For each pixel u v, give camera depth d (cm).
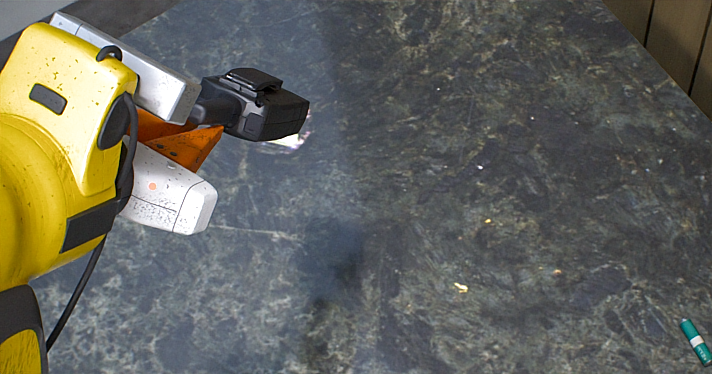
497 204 121.3
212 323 118.2
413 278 118.6
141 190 76.1
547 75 127.0
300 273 119.7
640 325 115.0
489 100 126.2
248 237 121.7
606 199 120.6
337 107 127.1
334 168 124.2
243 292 119.3
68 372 117.1
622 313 115.6
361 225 121.4
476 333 115.8
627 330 114.9
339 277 119.2
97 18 224.5
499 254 119.0
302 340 116.8
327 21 131.6
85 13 225.1
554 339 115.1
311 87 128.4
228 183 124.4
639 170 121.7
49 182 66.8
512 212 120.8
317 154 125.0
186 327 118.2
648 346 114.1
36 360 66.2
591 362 113.9
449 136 124.8
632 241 118.6
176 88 72.1
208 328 118.0
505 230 120.0
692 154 122.0
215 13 133.1
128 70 69.0
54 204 66.9
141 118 83.5
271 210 122.7
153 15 223.9
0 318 63.3
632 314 115.5
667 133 123.2
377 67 128.8
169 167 77.4
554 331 115.4
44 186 66.6
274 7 132.9
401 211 121.7
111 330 118.6
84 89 68.4
